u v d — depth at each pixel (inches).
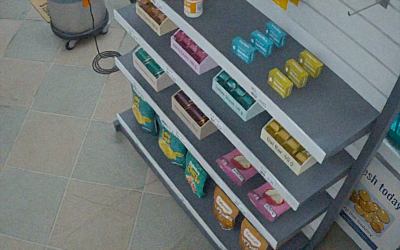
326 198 55.79
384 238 60.01
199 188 68.25
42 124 84.01
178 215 73.72
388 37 36.92
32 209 73.14
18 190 75.18
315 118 41.28
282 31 46.08
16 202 73.75
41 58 94.74
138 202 74.91
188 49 55.01
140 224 72.50
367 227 62.49
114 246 69.96
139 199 75.26
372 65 40.06
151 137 76.69
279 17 48.23
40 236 70.24
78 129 83.57
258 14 50.07
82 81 90.87
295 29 46.99
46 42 97.84
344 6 39.45
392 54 37.30
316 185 46.50
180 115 62.30
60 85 90.10
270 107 42.30
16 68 92.86
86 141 82.00
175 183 71.49
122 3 106.52
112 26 101.28
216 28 48.34
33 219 72.02
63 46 97.07
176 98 61.03
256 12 50.27
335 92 43.33
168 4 50.67
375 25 37.80
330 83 44.03
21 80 90.76
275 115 42.23
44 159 79.29
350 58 42.13
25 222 71.58
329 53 44.35
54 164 78.75
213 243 68.83
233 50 45.86
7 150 80.12
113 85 90.38
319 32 44.09
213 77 55.25
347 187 51.03
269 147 49.27
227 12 50.08
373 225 61.02
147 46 58.16
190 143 60.34
